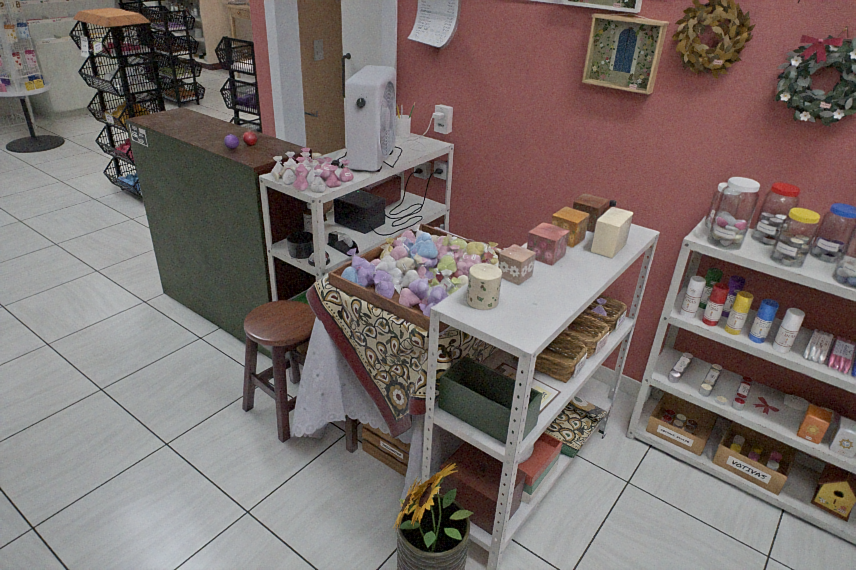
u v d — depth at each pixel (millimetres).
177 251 3000
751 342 2048
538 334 1487
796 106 1891
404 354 1858
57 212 4116
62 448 2331
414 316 1784
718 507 2214
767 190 2062
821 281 1820
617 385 2349
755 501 2244
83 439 2375
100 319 3070
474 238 2946
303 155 2360
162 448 2352
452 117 2747
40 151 5113
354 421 2296
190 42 6203
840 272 1804
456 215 2959
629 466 2368
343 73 3190
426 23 2616
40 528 2028
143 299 3242
